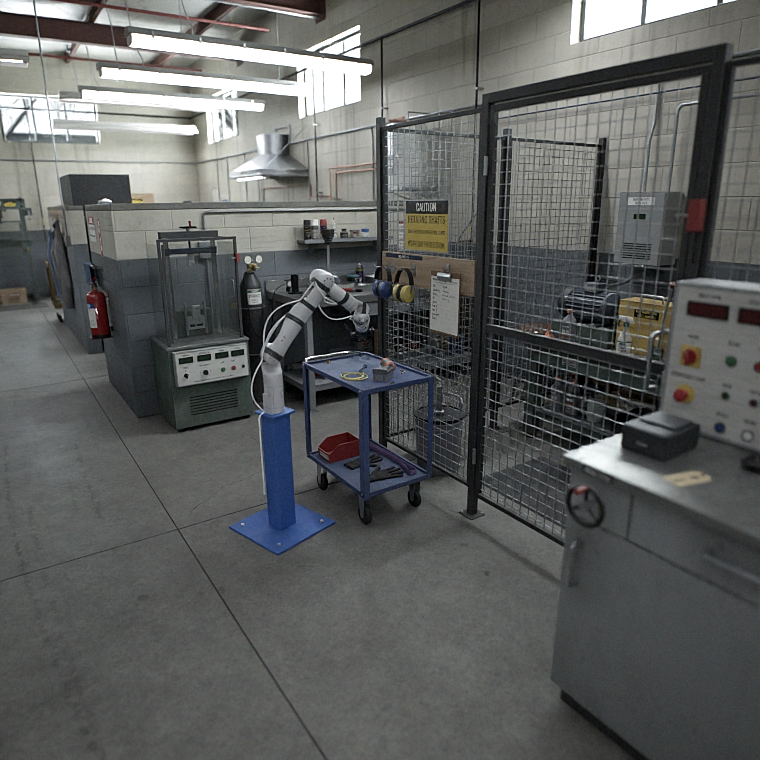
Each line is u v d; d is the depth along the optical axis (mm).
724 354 1682
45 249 10836
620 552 1590
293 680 2027
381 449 3399
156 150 11494
